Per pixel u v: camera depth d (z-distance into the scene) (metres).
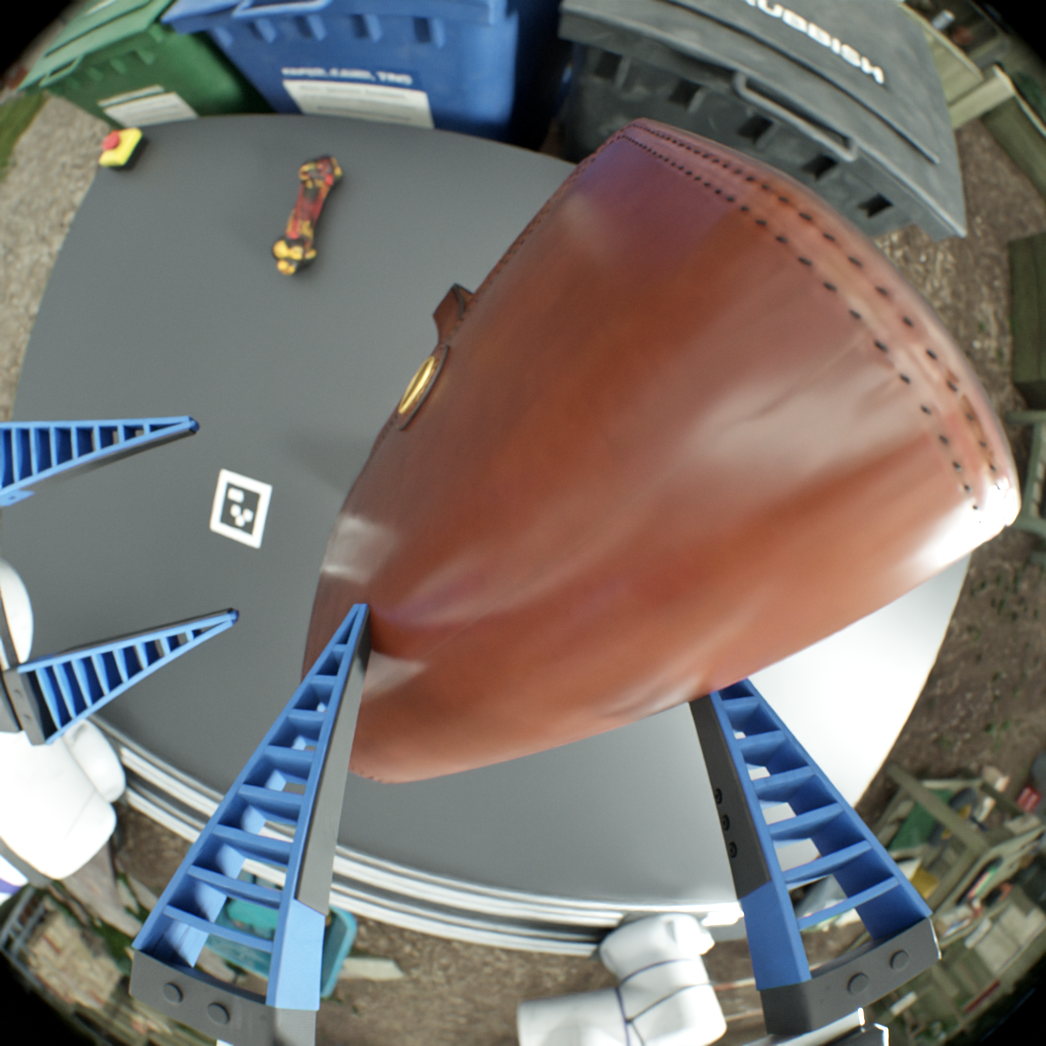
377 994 1.719
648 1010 0.455
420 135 0.524
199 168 0.500
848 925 1.881
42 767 0.163
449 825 0.664
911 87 0.296
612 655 0.083
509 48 0.459
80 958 1.375
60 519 0.562
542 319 0.096
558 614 0.084
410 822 0.660
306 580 0.600
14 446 0.102
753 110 0.379
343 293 0.553
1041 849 1.509
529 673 0.094
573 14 0.305
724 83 0.354
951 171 0.330
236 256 0.533
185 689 0.613
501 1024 1.810
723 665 0.079
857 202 0.462
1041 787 1.782
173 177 0.496
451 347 0.158
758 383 0.055
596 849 0.686
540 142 1.153
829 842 0.075
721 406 0.058
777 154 0.458
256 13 0.267
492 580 0.091
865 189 0.425
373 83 0.532
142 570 0.584
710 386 0.059
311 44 0.413
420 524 0.114
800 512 0.057
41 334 0.510
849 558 0.057
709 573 0.067
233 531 0.586
